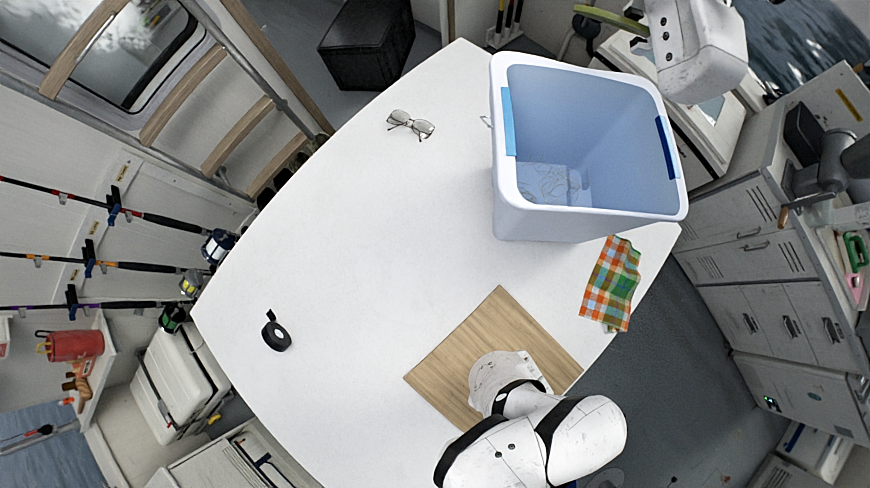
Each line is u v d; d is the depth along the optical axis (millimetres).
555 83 396
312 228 711
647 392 1219
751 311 843
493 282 657
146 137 460
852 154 247
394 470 601
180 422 967
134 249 742
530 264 655
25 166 255
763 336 811
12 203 255
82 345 537
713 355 1188
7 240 268
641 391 1226
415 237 686
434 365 628
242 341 683
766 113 580
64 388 559
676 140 800
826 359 471
